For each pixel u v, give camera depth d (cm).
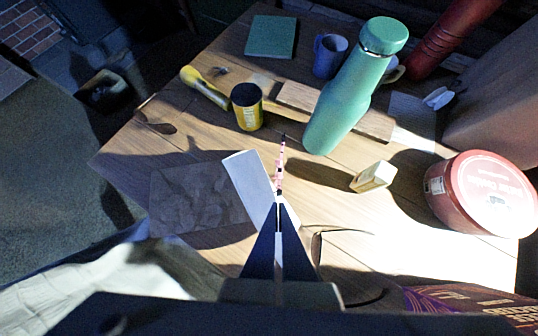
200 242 35.7
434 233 35.2
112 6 149.0
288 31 58.2
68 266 43.5
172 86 51.6
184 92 50.6
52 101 148.1
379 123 43.0
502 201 30.5
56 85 154.8
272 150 43.1
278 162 26.9
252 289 6.0
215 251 35.0
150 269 56.2
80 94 136.1
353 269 33.2
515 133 32.1
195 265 59.6
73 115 141.7
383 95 48.8
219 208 37.8
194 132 45.5
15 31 151.7
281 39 56.7
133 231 69.1
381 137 41.5
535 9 58.4
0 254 102.8
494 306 21.5
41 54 172.2
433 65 44.8
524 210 29.7
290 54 53.9
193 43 171.2
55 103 147.2
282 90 47.5
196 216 37.3
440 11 76.6
